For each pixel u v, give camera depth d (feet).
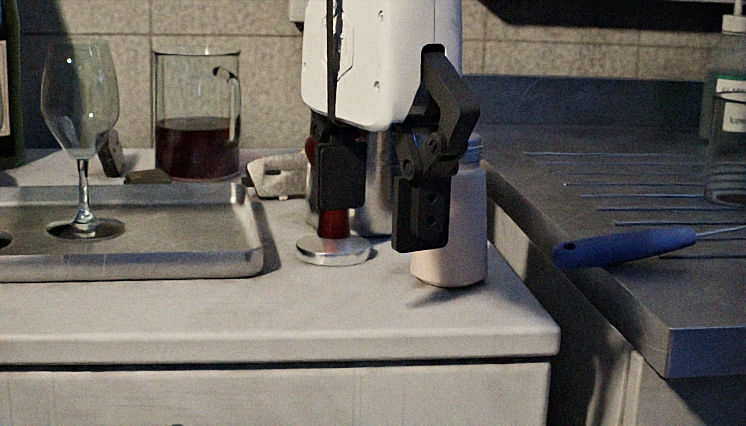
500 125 4.075
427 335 2.156
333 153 1.962
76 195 2.978
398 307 2.281
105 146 3.332
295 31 3.971
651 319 2.027
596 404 2.340
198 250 2.608
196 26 3.916
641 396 2.121
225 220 2.891
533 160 3.435
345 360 2.150
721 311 2.042
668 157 3.573
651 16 4.142
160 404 2.131
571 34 4.118
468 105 1.593
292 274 2.480
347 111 1.751
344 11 1.723
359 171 2.001
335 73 1.775
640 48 4.171
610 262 2.300
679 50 4.195
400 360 2.201
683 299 2.109
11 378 2.075
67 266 2.341
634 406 2.130
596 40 4.138
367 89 1.687
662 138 3.935
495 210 3.275
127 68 3.922
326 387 2.170
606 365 2.278
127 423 2.132
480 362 2.214
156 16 3.886
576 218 2.719
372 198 2.771
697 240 2.548
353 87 1.724
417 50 1.649
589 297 2.395
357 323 2.178
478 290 2.409
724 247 2.494
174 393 2.129
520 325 2.195
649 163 3.430
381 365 2.185
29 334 2.050
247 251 2.414
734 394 2.153
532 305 2.319
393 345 2.151
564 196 2.955
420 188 1.699
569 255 2.274
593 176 3.228
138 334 2.079
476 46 4.080
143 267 2.375
